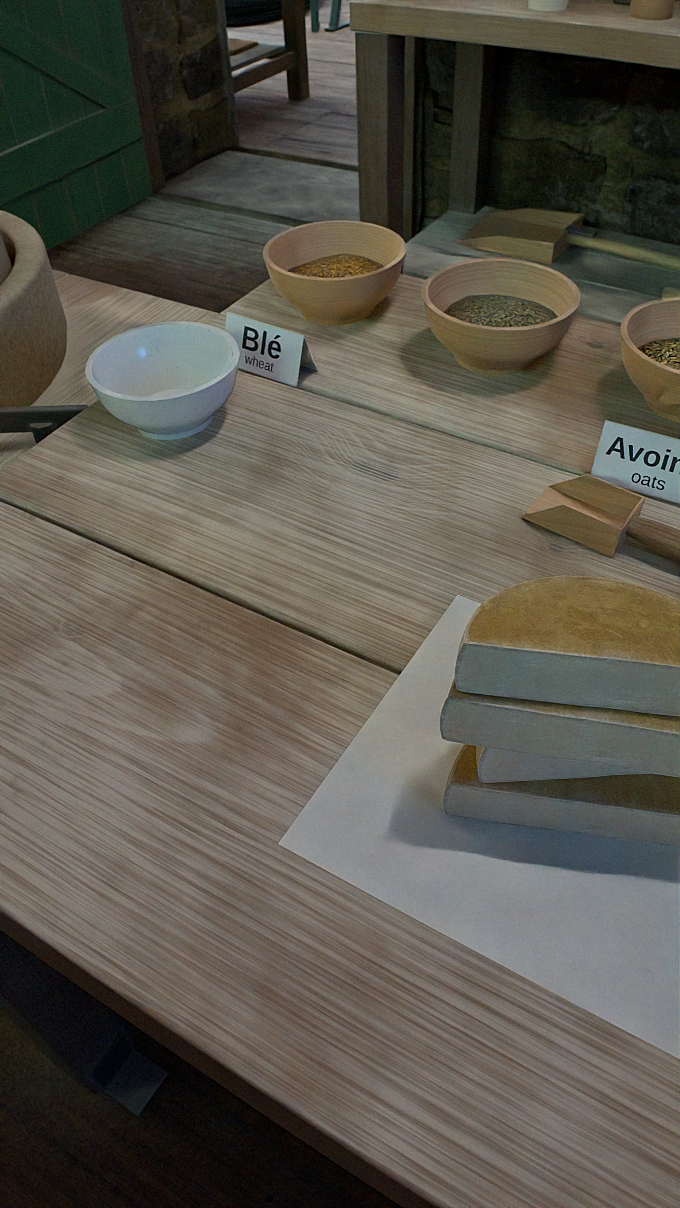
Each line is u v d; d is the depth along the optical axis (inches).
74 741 19.65
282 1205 38.07
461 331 27.88
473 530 24.22
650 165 86.03
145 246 110.55
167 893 17.01
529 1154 13.61
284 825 17.99
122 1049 41.52
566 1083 14.33
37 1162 39.48
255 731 19.69
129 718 20.06
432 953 16.00
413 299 33.90
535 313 29.39
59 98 102.20
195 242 110.69
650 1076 14.34
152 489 26.01
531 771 16.93
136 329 28.55
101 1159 39.54
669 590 22.34
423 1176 13.45
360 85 71.66
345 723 19.76
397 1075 14.54
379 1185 14.53
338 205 117.34
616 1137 13.72
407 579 22.95
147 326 28.67
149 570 23.53
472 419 27.99
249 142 137.62
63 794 18.68
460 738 16.28
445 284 30.61
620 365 30.05
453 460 26.49
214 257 107.27
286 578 23.13
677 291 78.52
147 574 23.43
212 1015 15.34
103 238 112.99
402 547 23.82
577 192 91.06
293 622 22.10
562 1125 13.88
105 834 17.97
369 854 17.45
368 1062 14.70
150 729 19.82
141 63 112.18
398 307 33.48
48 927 16.58
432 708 19.96
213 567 23.53
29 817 18.30
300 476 26.19
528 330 27.33
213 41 122.87
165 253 108.78
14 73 95.72
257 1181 38.79
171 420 26.27
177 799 18.51
